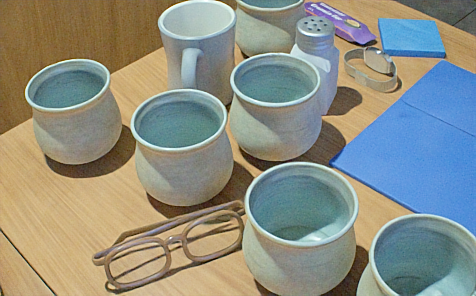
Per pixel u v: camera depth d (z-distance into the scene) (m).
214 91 0.637
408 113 0.634
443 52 0.712
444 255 0.446
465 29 2.181
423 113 0.633
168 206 0.555
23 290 0.488
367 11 0.806
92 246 0.522
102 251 0.479
